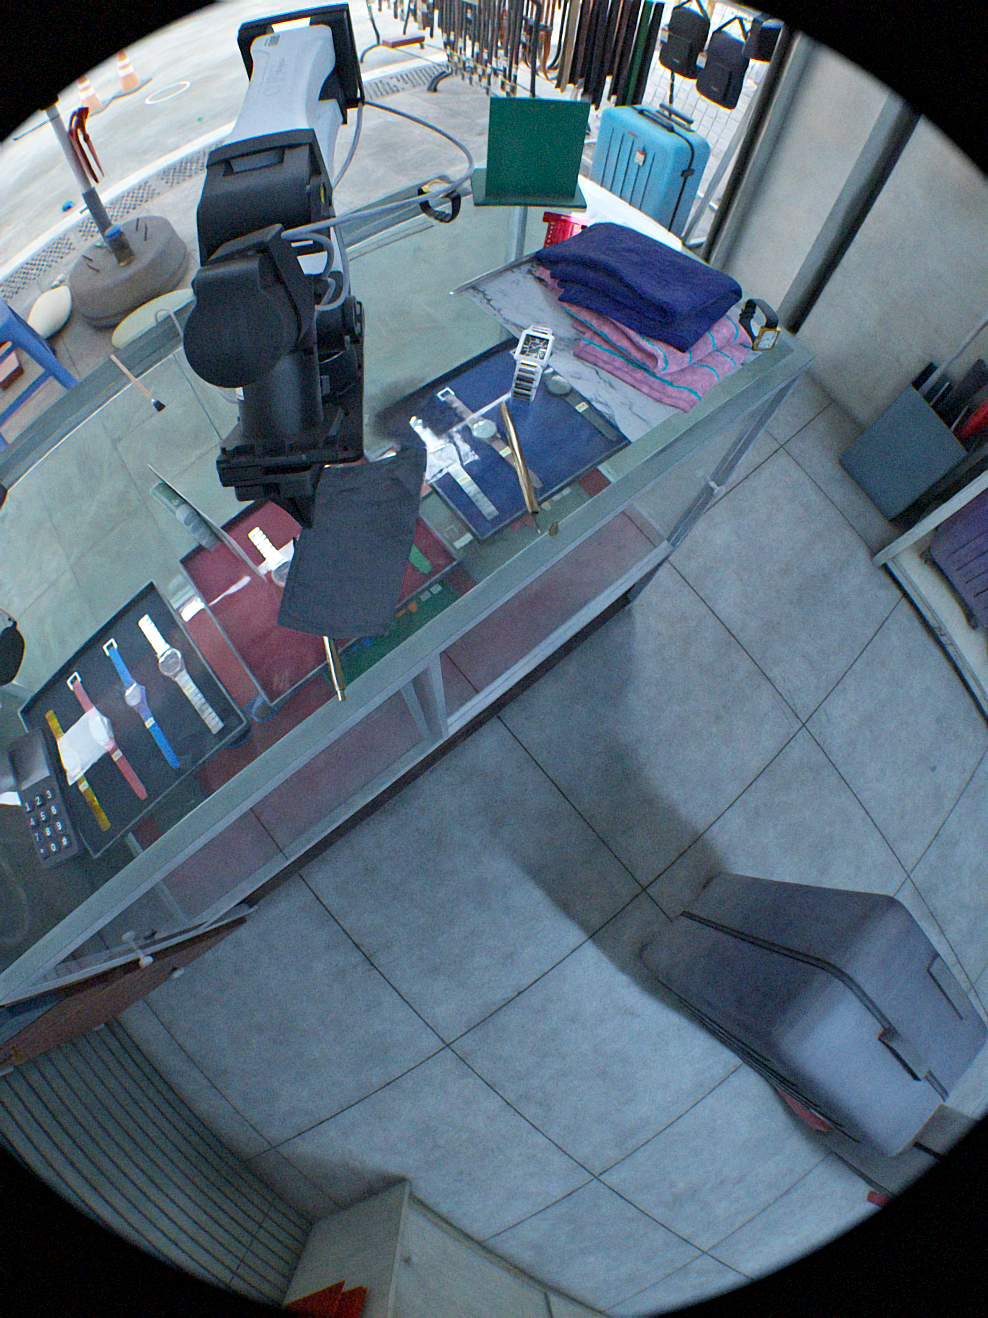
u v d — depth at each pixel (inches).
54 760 18.47
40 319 67.55
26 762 18.10
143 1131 36.73
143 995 45.65
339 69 13.70
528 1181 45.35
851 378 65.10
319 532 19.83
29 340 55.37
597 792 56.54
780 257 55.64
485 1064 49.32
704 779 57.04
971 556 51.56
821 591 62.58
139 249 65.03
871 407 65.28
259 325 10.73
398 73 94.13
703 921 44.81
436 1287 29.84
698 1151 46.12
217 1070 47.60
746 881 44.93
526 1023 50.59
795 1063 23.90
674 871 54.70
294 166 10.79
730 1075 48.77
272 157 11.25
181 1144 39.22
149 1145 35.41
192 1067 47.44
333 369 20.52
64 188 84.58
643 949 51.99
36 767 18.08
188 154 84.57
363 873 53.99
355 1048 49.32
